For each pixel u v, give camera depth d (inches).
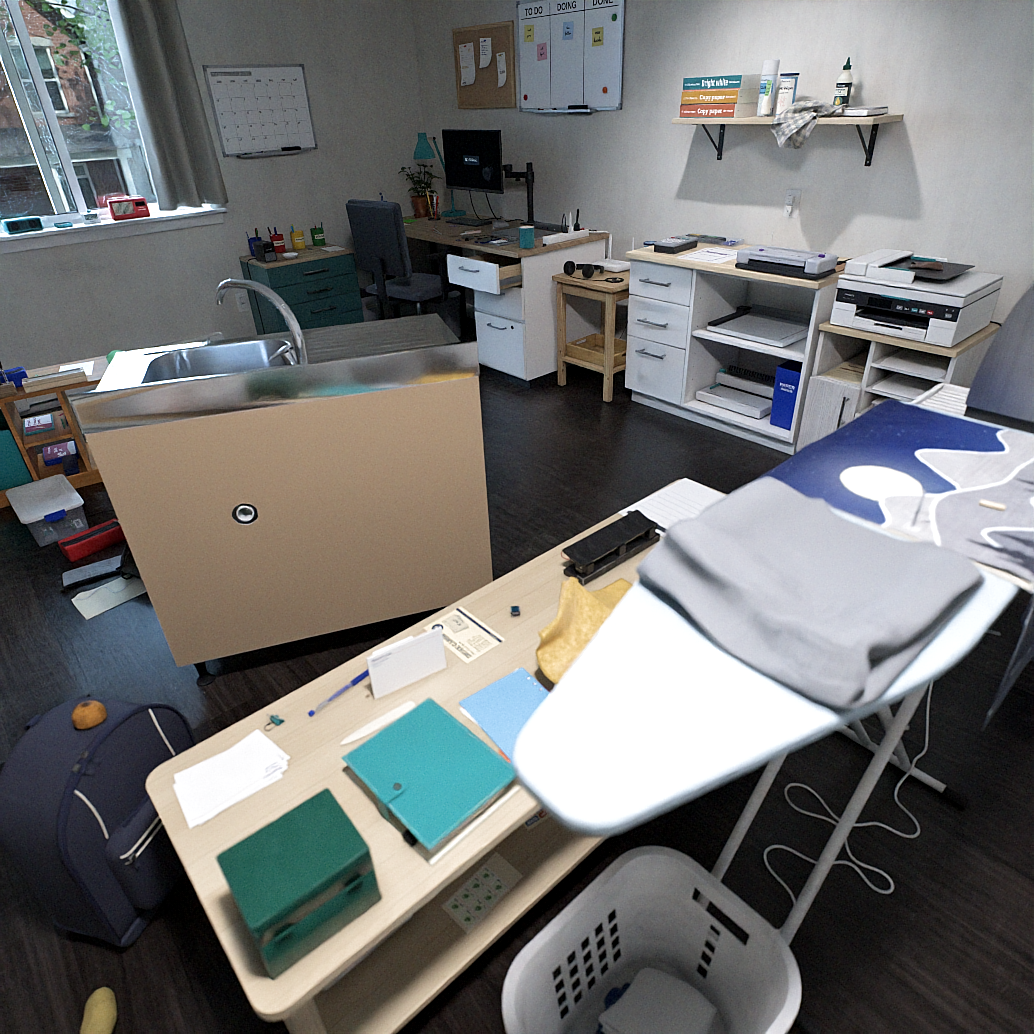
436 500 73.28
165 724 54.53
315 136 168.61
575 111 144.48
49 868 48.32
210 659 74.34
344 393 64.62
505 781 43.01
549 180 160.18
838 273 107.18
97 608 90.66
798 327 120.80
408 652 51.19
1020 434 45.29
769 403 125.79
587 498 110.35
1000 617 82.65
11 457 113.79
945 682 74.17
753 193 124.98
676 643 29.71
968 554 34.12
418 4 171.02
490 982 50.88
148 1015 49.88
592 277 138.08
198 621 71.65
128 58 135.45
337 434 66.36
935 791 62.97
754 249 110.94
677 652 29.24
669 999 46.03
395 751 45.31
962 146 99.34
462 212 177.43
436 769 43.98
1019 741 67.30
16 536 107.16
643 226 145.39
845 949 51.86
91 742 48.47
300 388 63.14
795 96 113.65
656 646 29.60
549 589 61.93
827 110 104.33
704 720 26.06
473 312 199.71
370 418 66.59
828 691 25.97
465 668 53.82
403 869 40.02
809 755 66.85
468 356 66.56
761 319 125.68
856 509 38.20
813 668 26.50
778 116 106.77
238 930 37.42
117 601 91.79
